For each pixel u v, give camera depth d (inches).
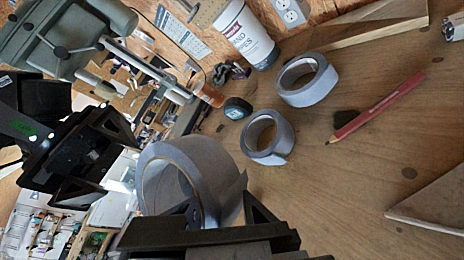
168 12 23.72
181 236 2.64
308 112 11.11
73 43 18.07
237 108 15.39
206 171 4.18
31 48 15.47
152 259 2.63
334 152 8.52
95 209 123.37
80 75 19.94
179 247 2.52
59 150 5.19
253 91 18.13
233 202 4.27
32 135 5.38
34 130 5.43
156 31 31.26
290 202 8.95
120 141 6.75
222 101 22.29
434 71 6.70
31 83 5.78
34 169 4.84
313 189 8.38
